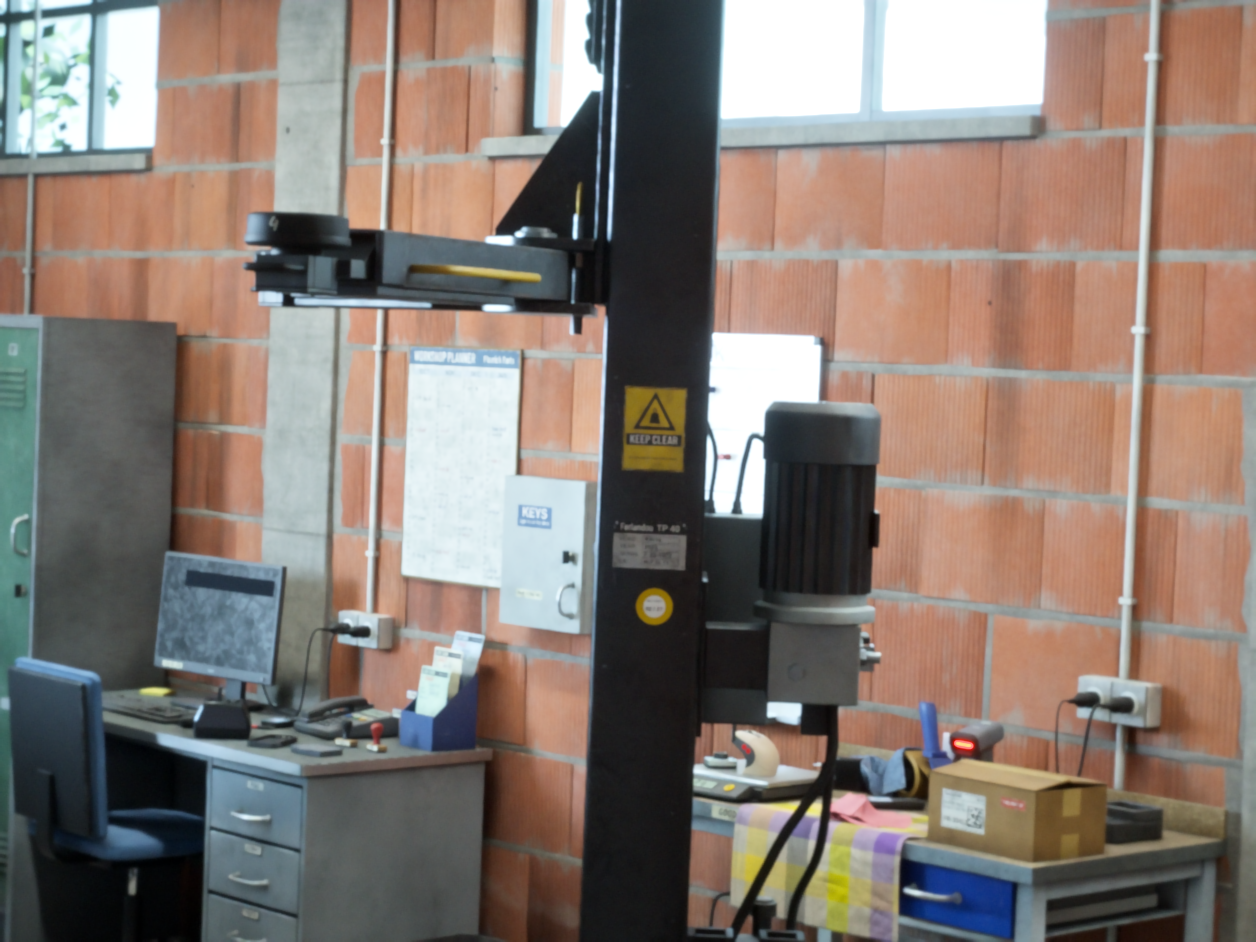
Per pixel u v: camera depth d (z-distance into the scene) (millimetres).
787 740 6514
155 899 8181
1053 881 5224
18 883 7872
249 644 7702
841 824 5540
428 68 7479
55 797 7377
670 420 3927
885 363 6296
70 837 7432
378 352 7596
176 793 8189
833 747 3992
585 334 7023
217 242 8186
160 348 8247
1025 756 6000
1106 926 5847
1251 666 5558
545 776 7127
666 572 3936
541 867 7137
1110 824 5470
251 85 8065
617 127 3914
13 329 8090
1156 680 5752
